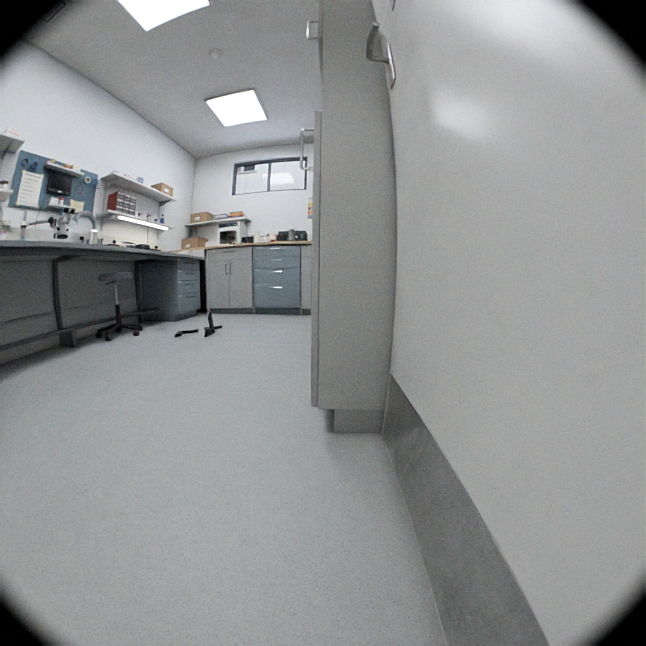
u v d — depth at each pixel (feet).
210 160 9.887
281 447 1.828
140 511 0.953
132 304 7.302
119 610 0.315
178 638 0.310
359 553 0.894
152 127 6.061
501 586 0.284
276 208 10.342
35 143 1.940
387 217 1.650
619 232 0.180
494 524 0.437
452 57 0.464
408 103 1.027
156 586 0.531
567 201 0.287
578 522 0.188
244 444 1.828
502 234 0.541
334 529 1.062
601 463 0.194
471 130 0.557
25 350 2.993
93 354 3.710
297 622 0.510
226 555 0.829
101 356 3.646
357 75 1.354
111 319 5.460
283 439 1.939
